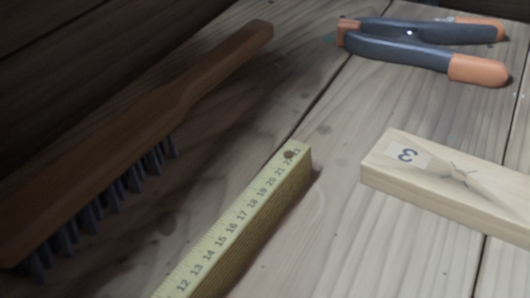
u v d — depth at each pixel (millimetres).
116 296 286
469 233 330
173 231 323
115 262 303
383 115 424
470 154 390
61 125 418
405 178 340
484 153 392
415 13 571
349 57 499
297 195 351
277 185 317
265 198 308
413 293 295
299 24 541
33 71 382
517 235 318
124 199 341
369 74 471
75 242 311
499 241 326
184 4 529
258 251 313
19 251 264
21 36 366
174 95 363
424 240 325
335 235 325
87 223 312
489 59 455
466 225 334
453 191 332
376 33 514
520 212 320
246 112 420
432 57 469
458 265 311
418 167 348
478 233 331
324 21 549
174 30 524
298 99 437
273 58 487
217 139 393
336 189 356
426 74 475
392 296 293
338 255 313
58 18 391
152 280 295
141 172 350
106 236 318
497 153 392
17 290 287
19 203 278
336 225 331
